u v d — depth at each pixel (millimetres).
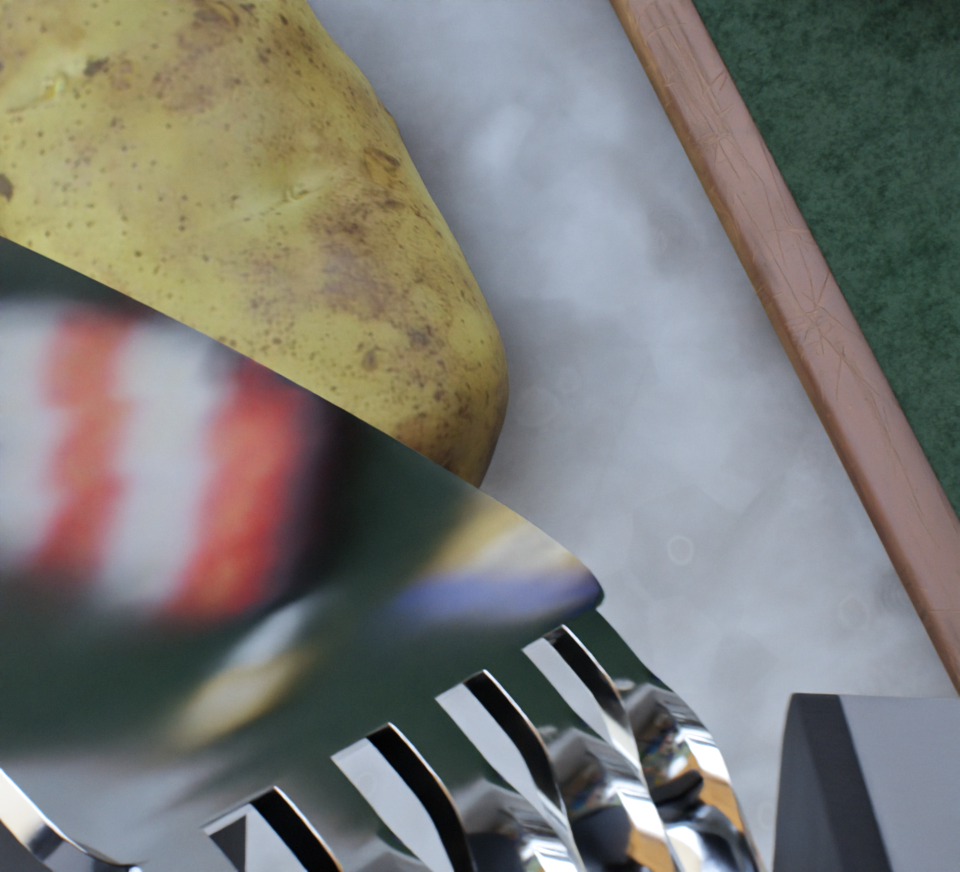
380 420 355
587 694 379
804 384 370
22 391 117
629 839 119
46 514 106
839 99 372
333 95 376
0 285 129
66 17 368
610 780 119
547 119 398
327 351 355
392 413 355
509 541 132
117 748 92
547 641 128
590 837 118
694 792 129
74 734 91
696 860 129
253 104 367
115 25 367
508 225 396
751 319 384
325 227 363
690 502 381
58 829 86
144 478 114
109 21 367
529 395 390
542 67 400
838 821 97
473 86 402
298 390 136
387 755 108
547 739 118
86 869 86
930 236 365
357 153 373
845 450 366
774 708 372
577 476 386
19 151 367
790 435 379
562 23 400
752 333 383
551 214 395
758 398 381
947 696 366
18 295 129
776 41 376
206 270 359
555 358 390
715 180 377
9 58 369
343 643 110
